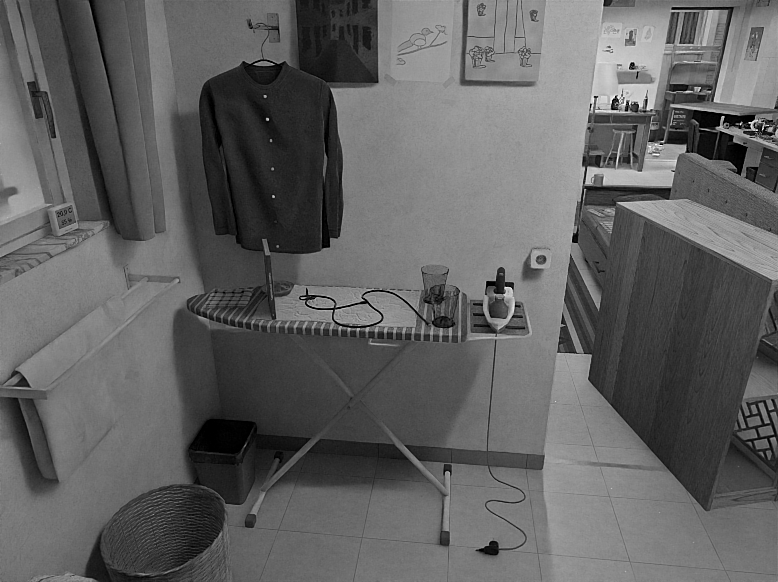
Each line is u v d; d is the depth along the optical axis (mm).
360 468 2582
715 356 2227
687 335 2380
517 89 1955
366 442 2622
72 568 1624
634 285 2730
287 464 2337
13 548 1396
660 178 7831
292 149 1968
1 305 1324
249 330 1973
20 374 1298
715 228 2449
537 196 2092
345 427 2607
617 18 8058
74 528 1625
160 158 2002
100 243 1684
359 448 2638
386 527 2272
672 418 2516
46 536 1511
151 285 1981
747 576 2065
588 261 4705
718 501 2343
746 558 2136
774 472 2441
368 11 1893
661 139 10779
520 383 2412
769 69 7550
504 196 2106
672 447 2531
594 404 3029
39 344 1453
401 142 2069
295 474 2547
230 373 2559
